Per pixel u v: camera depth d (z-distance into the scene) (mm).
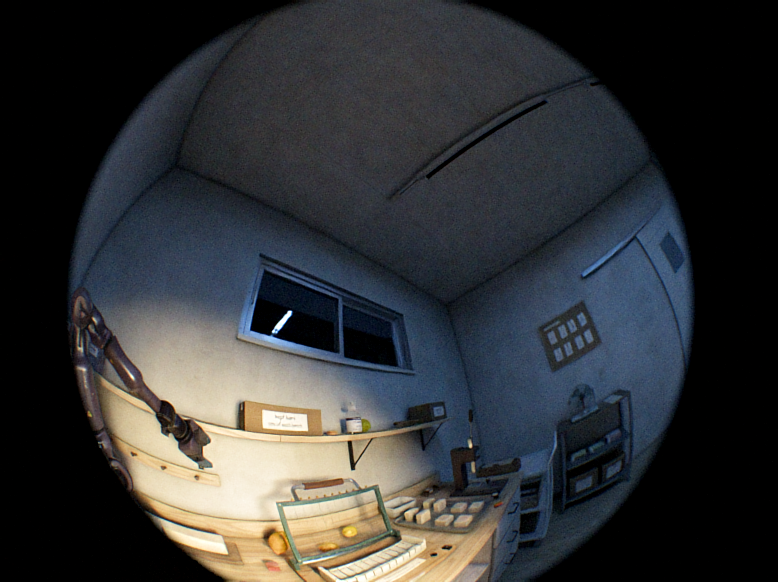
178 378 454
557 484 807
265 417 514
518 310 1879
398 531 412
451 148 961
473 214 1476
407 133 924
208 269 731
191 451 225
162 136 285
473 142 877
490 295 2186
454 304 2524
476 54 369
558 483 806
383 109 781
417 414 1146
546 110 574
